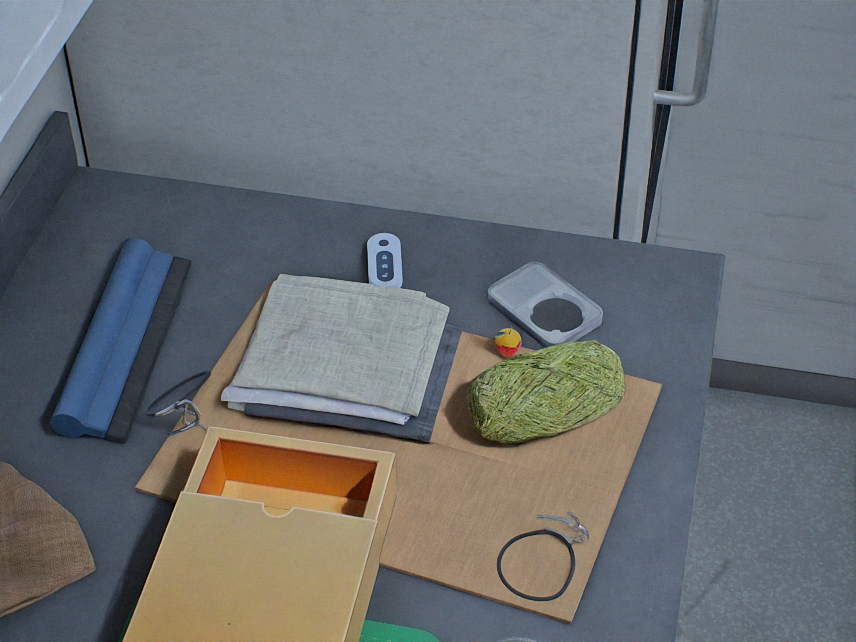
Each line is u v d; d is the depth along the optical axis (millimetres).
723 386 2403
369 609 1113
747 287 2259
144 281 1327
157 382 1268
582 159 1386
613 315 1319
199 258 1371
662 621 1105
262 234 1392
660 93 1392
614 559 1143
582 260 1366
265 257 1371
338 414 1217
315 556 1080
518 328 1309
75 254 1375
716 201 2165
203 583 1064
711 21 1327
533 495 1179
